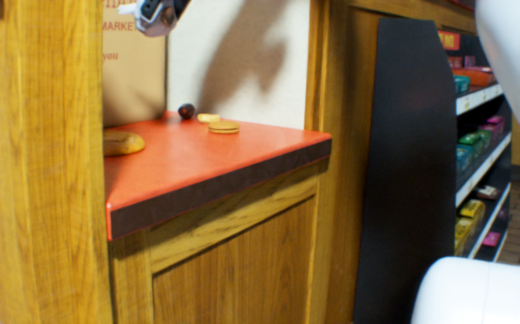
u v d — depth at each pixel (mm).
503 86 267
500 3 244
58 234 413
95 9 380
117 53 741
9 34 359
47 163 395
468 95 987
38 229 395
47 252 406
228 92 869
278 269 755
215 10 854
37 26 366
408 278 982
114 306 471
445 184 915
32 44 365
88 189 405
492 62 267
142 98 801
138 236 487
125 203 442
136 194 457
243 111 860
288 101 814
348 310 1049
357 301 1047
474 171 1068
